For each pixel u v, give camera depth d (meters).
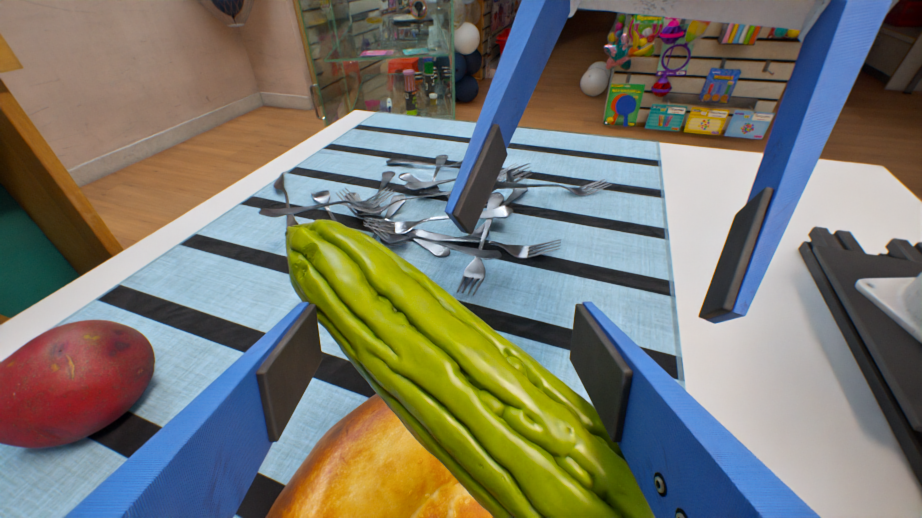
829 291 0.336
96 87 2.071
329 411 0.272
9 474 0.246
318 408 0.274
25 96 1.824
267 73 2.925
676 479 0.064
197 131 2.629
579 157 0.579
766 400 0.270
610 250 0.404
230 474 0.070
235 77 2.833
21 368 0.228
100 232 0.477
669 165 0.552
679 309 0.338
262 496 0.231
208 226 0.462
